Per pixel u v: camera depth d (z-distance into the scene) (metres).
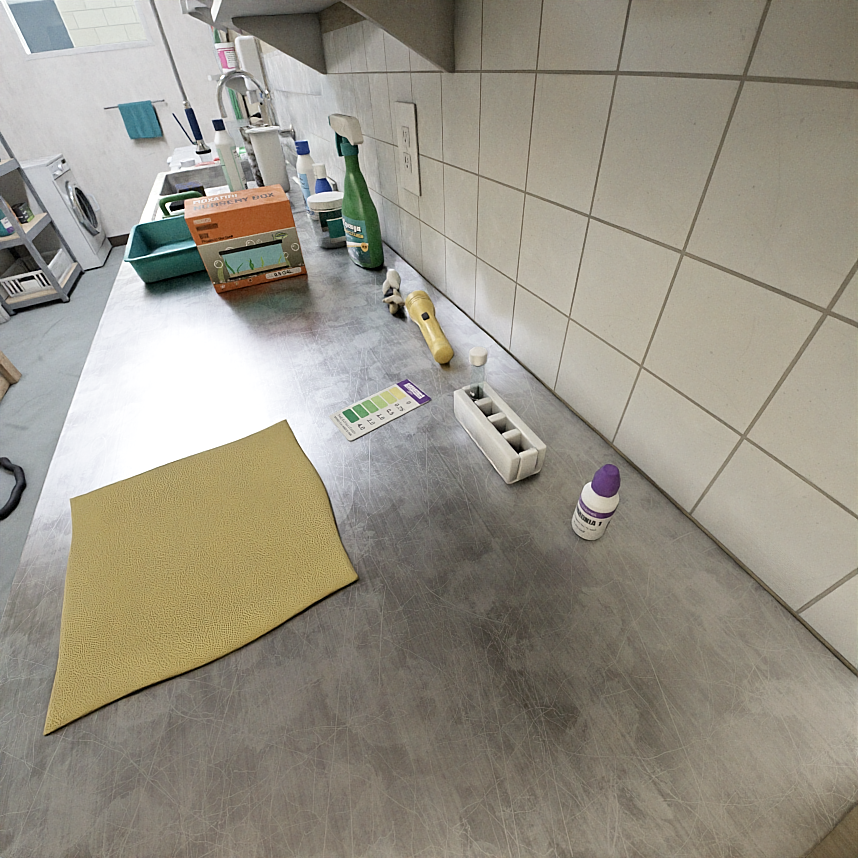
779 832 0.222
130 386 0.590
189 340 0.680
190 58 3.364
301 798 0.248
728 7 0.224
